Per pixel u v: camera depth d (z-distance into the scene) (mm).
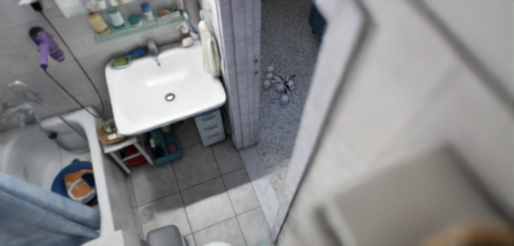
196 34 1755
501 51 247
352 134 524
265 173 2419
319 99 582
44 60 1429
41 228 1324
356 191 297
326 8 465
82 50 1763
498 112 259
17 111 1833
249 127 2233
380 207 290
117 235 1495
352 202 292
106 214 1806
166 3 1718
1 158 1966
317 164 748
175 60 1957
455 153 319
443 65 296
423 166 310
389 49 362
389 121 410
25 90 1682
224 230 2216
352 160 557
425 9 303
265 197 2330
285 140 2558
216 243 1774
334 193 296
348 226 282
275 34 3114
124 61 1848
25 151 2125
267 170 2433
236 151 2508
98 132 2047
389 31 352
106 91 2108
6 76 1718
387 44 363
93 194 2213
